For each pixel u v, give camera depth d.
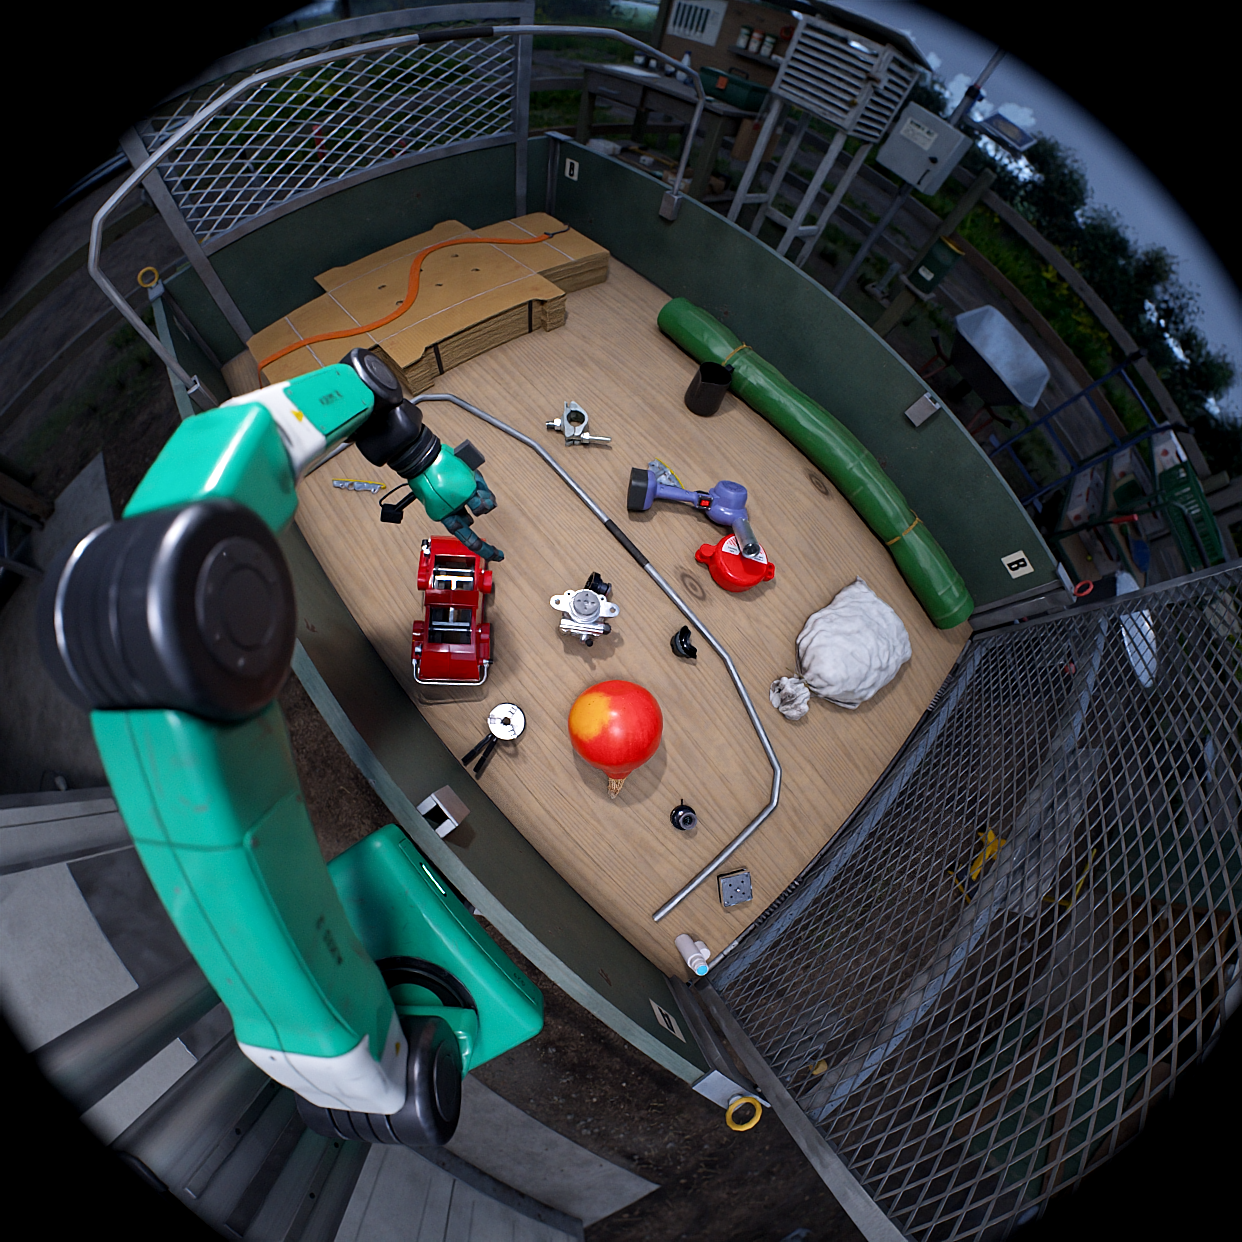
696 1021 0.527
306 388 0.213
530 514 0.802
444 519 0.433
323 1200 0.122
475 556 0.677
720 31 0.845
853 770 0.811
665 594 0.814
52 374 0.792
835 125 0.890
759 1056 0.431
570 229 0.882
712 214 0.713
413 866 0.373
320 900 0.178
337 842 1.071
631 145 1.730
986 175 0.999
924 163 0.838
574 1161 0.919
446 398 0.814
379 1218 0.458
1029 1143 0.614
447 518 0.433
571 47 3.359
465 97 1.108
